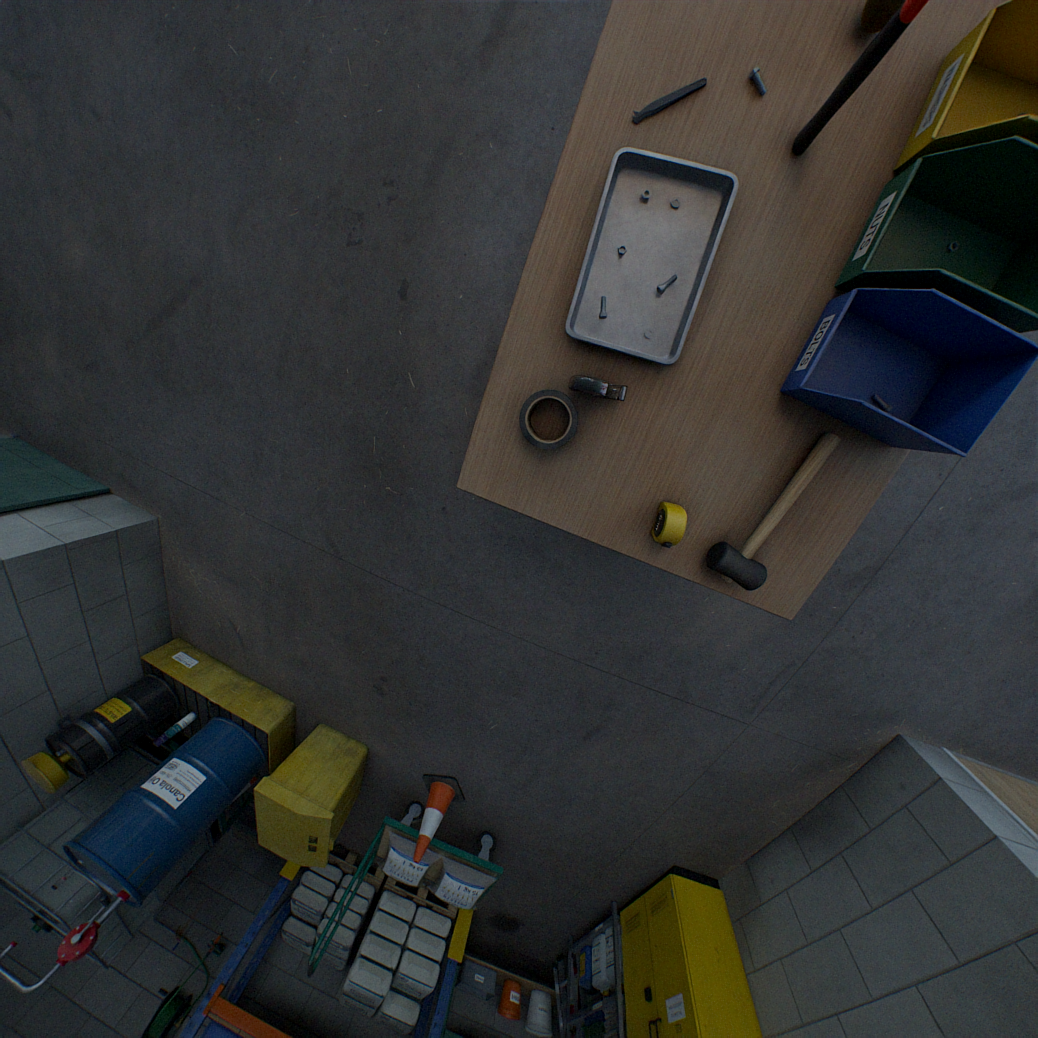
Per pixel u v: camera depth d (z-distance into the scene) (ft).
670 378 1.815
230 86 4.018
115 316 5.529
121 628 6.787
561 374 1.918
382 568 5.998
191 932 9.015
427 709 6.930
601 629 5.540
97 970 7.649
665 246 1.619
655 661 5.541
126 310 5.443
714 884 6.993
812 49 1.251
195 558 7.005
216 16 3.758
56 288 5.606
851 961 4.300
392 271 4.454
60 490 6.175
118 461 6.630
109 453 6.619
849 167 1.362
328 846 6.608
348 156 4.076
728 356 1.723
